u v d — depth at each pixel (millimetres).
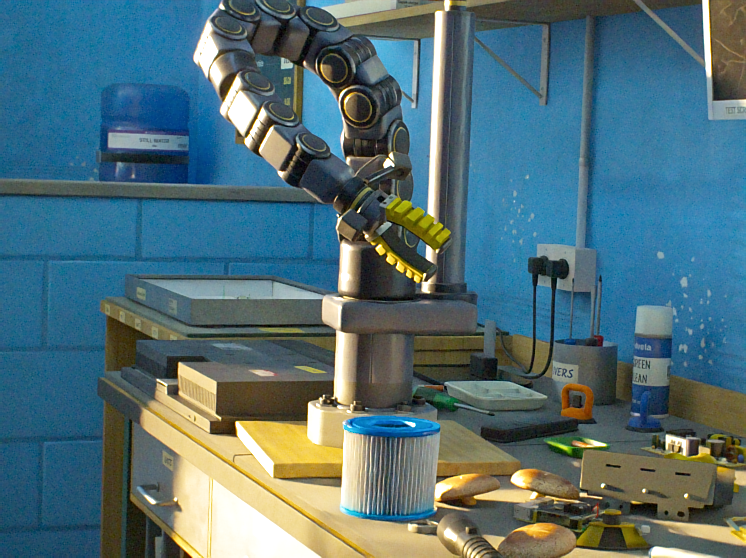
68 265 3620
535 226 3124
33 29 5139
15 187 3550
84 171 5237
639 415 2564
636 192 2779
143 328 3196
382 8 3258
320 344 3019
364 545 1684
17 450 3612
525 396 2644
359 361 2104
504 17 2996
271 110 1866
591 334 2684
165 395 2488
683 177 2643
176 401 2428
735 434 2440
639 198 2770
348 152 2102
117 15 5237
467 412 2547
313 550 1802
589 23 2896
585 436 2369
